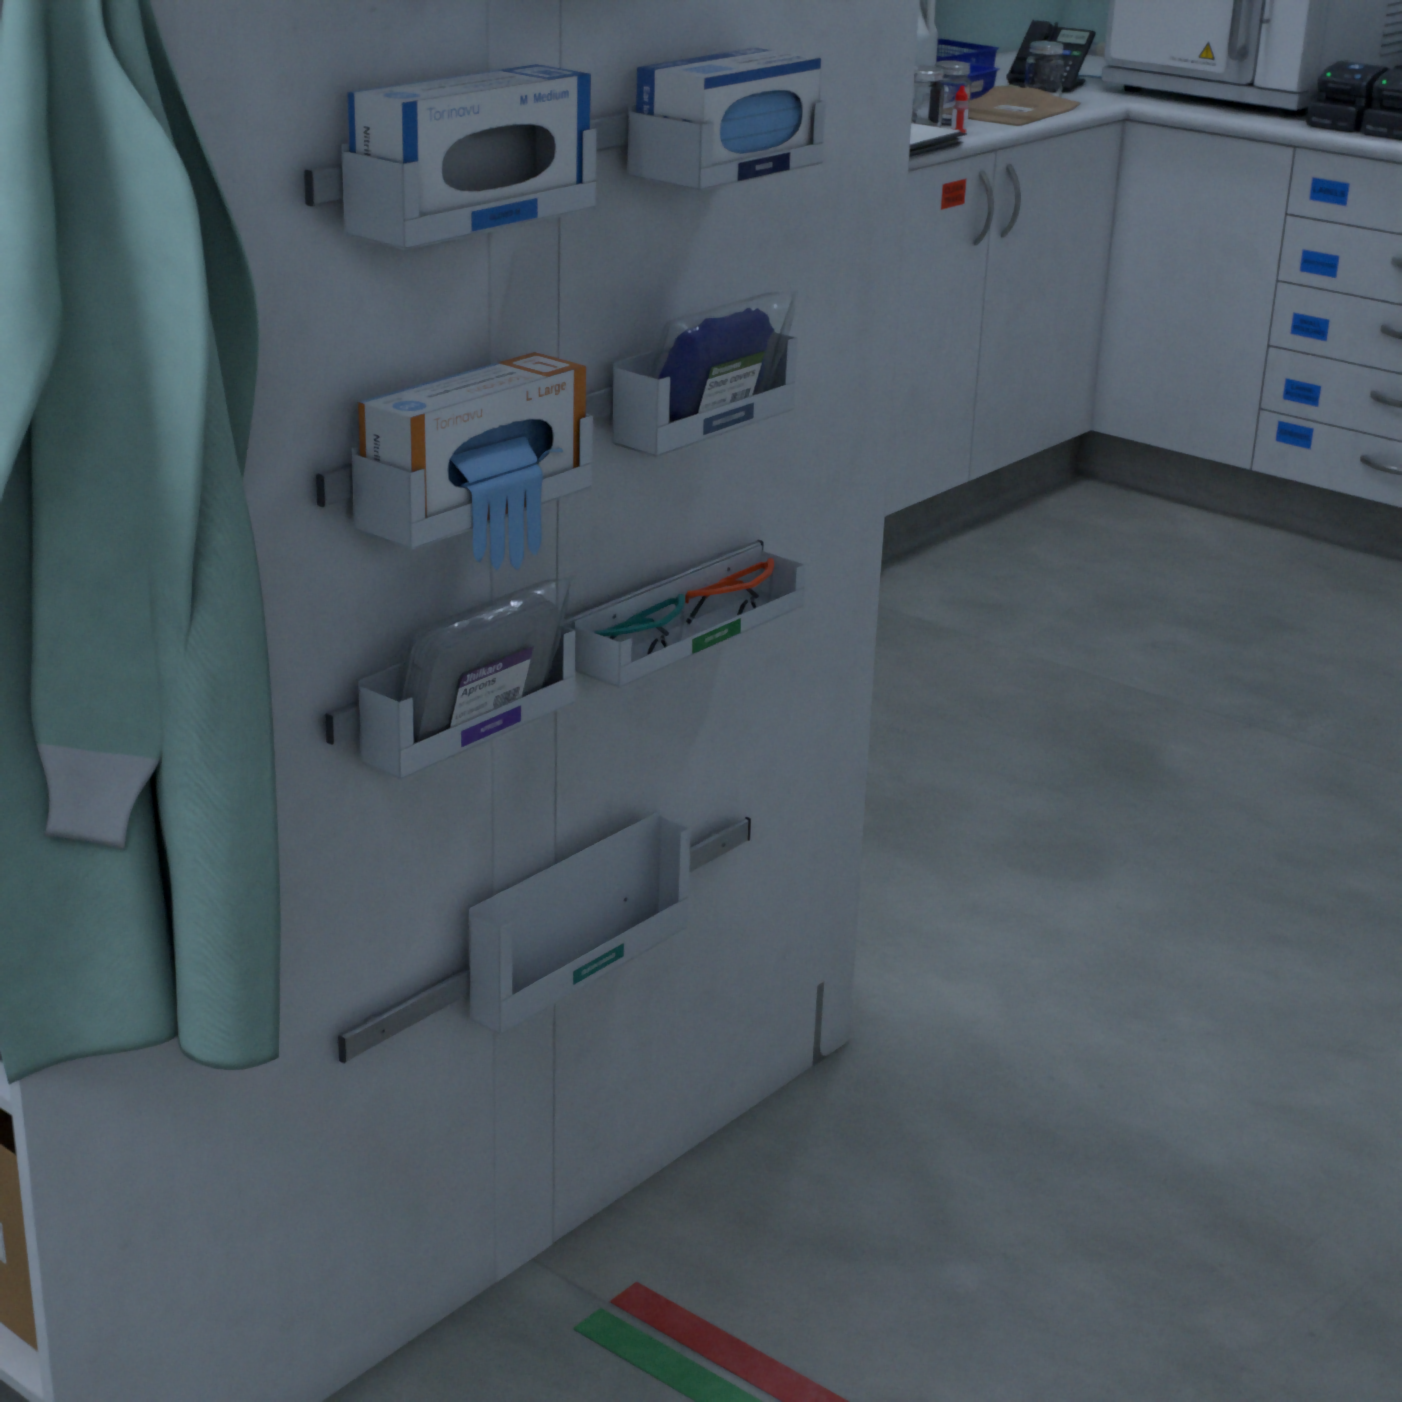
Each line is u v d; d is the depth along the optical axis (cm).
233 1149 228.4
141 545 186.7
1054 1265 276.5
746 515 265.2
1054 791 393.7
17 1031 201.9
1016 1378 258.0
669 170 225.5
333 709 221.5
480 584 232.8
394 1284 255.2
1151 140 507.2
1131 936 349.2
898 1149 297.2
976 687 433.0
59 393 181.7
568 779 253.4
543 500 221.5
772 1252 277.2
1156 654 450.3
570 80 208.3
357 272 207.7
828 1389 255.4
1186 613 470.5
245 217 196.0
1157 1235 282.4
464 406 209.9
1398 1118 307.0
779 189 252.5
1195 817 386.3
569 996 265.3
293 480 208.9
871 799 388.9
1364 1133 303.6
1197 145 500.5
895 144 267.1
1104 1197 289.1
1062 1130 302.2
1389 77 478.0
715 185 225.4
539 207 209.4
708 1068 293.4
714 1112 297.7
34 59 168.8
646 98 225.2
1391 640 460.5
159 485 182.9
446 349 219.4
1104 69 517.1
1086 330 524.1
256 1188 232.7
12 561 186.6
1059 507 527.9
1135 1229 283.4
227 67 190.0
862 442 279.6
